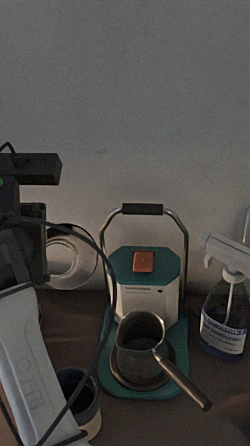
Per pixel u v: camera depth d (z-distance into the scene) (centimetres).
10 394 57.1
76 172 96.7
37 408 56.6
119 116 87.4
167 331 113.0
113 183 98.1
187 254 104.6
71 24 76.5
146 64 80.4
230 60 79.0
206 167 94.1
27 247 75.6
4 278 61.3
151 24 75.8
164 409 105.9
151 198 100.2
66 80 83.2
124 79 82.4
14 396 57.0
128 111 86.6
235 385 107.9
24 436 55.9
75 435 55.7
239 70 80.1
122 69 81.2
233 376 108.9
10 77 83.3
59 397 57.3
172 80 82.1
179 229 105.8
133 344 111.4
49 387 57.5
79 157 94.1
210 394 107.2
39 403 56.7
